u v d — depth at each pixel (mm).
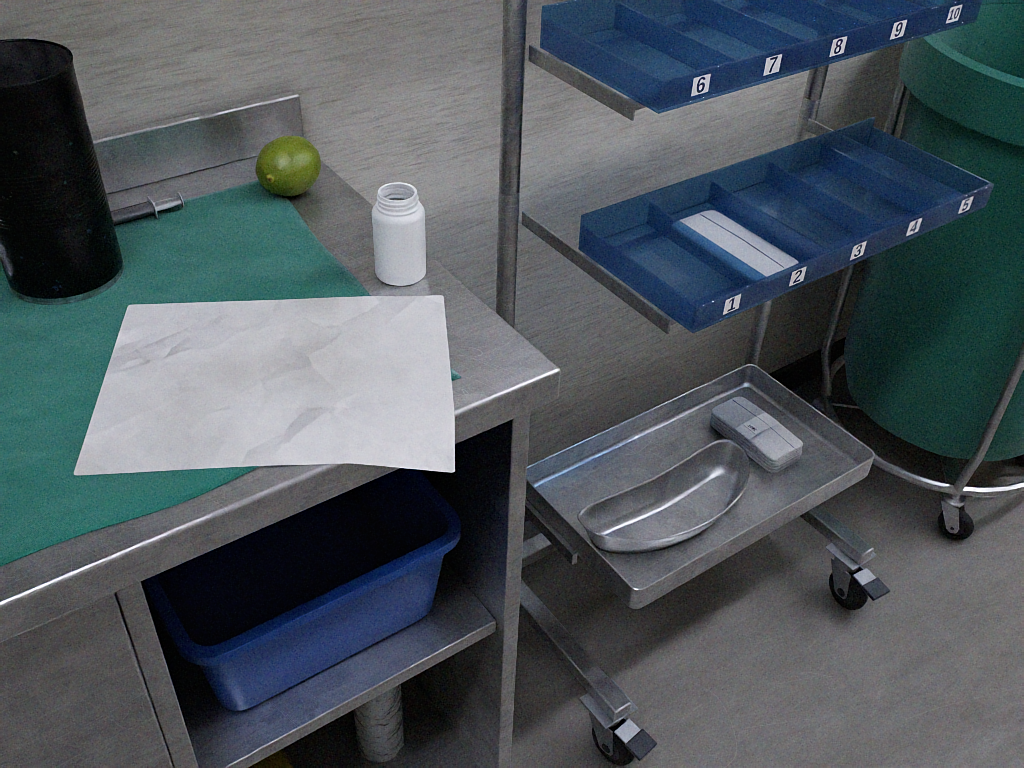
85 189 858
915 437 1822
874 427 2111
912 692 1616
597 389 1783
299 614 946
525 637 1671
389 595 1037
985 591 1782
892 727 1566
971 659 1670
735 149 1644
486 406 822
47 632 708
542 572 1779
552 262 1535
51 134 811
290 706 1029
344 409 800
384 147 1243
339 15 1114
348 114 1188
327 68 1140
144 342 858
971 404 1713
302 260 965
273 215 1027
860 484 1978
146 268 946
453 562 1171
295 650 999
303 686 1048
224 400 805
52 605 671
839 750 1533
